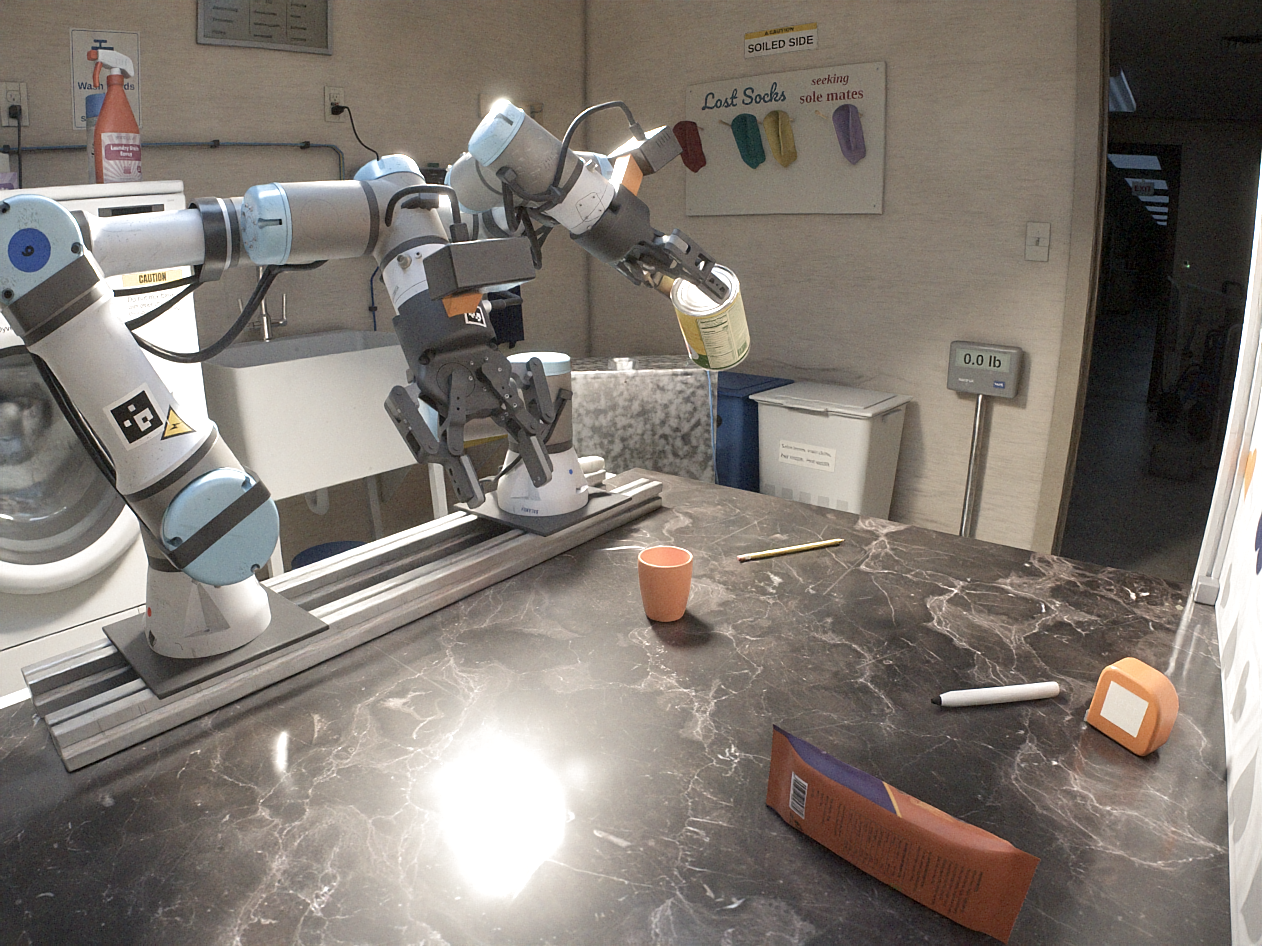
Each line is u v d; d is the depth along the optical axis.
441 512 2.178
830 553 0.984
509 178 0.661
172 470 0.494
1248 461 0.740
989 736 0.590
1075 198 1.924
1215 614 0.760
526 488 1.007
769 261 2.657
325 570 0.841
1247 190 4.725
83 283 0.420
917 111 2.170
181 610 0.623
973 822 0.493
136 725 0.570
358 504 2.589
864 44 2.216
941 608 0.822
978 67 2.008
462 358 0.584
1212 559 0.801
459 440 0.558
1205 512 3.106
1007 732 0.593
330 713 0.637
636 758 0.586
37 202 0.388
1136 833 0.457
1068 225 1.967
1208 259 5.063
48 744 0.550
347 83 2.215
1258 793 0.400
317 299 2.318
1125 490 3.451
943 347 2.316
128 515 1.203
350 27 2.168
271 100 2.039
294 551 2.424
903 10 2.101
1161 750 0.543
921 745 0.587
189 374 1.289
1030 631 0.760
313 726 0.617
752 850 0.484
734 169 2.636
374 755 0.583
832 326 2.558
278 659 0.686
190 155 1.896
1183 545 2.740
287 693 0.664
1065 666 0.687
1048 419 2.144
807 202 2.485
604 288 3.202
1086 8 1.744
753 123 2.454
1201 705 0.595
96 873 0.421
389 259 0.579
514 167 0.665
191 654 0.629
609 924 0.424
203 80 1.864
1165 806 0.478
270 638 0.673
